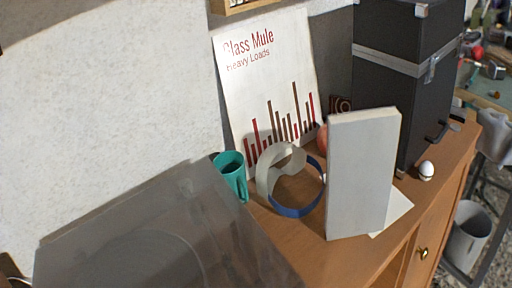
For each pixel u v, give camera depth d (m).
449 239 1.270
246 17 0.681
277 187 0.712
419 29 0.503
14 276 0.522
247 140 0.730
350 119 0.455
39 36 0.437
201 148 0.727
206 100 0.692
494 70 0.855
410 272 0.733
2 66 0.409
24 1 0.402
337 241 0.561
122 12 0.517
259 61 0.716
